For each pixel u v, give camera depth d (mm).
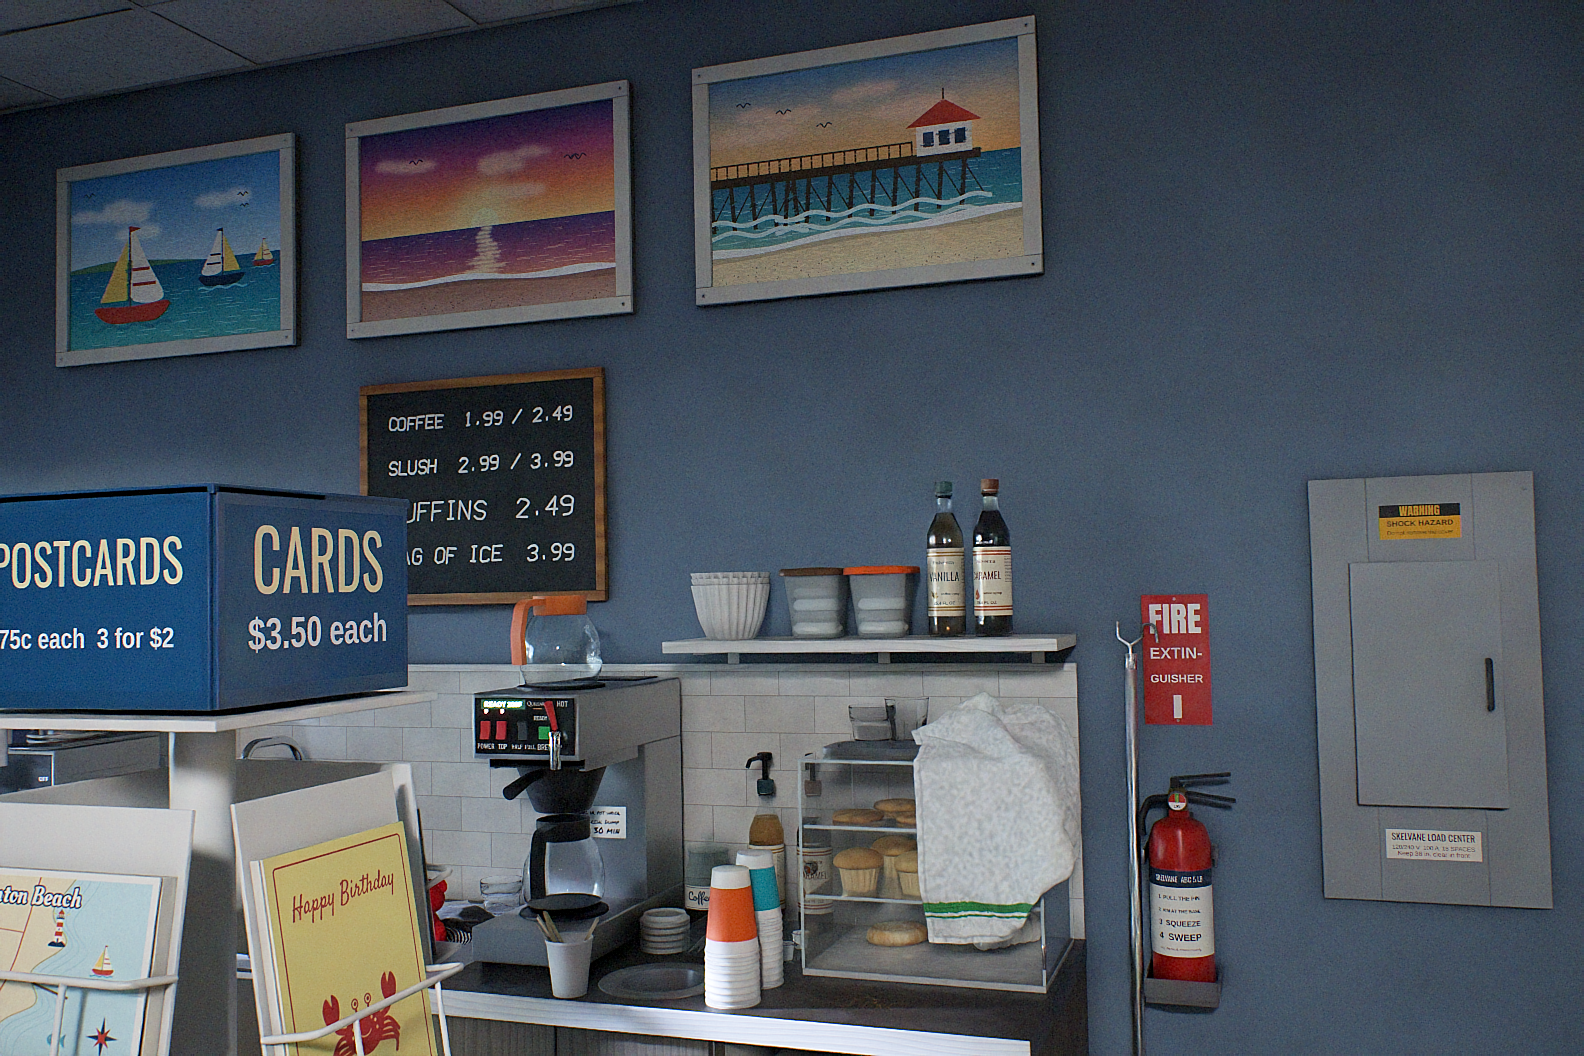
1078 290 2650
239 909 962
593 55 3019
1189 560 2564
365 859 825
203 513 737
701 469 2898
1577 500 2356
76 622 763
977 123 2709
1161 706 2569
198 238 3340
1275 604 2511
